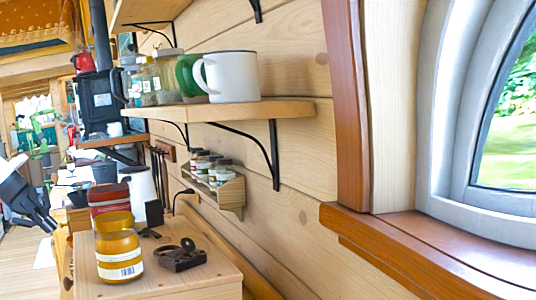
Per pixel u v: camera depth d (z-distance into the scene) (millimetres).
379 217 453
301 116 545
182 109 550
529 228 307
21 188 952
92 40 3619
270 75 667
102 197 811
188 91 684
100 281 663
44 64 3822
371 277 492
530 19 331
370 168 448
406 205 463
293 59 565
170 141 1729
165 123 1759
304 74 547
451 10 345
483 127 369
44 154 4912
